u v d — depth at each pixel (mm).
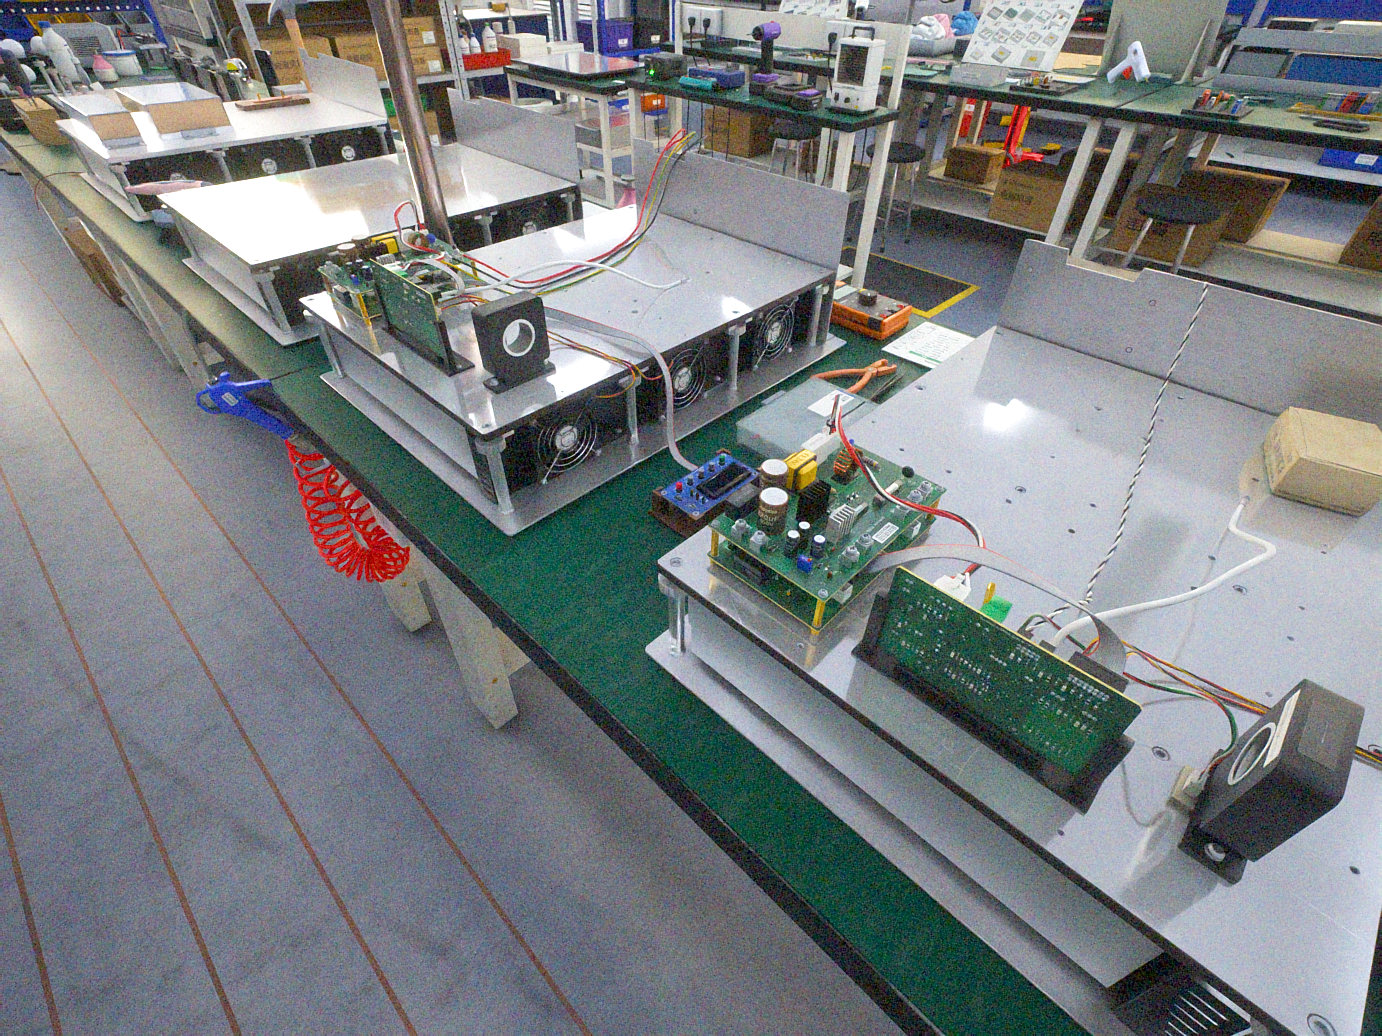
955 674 413
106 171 1532
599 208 1572
